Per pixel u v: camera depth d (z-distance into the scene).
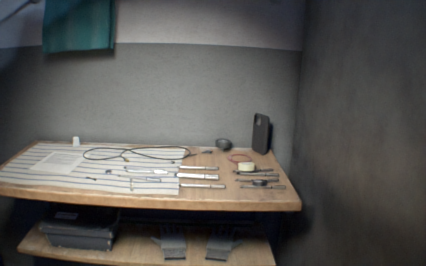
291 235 1.264
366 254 0.666
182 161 1.141
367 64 0.704
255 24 1.172
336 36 0.881
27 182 0.884
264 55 1.210
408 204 0.529
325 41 0.968
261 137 1.233
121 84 1.217
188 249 1.199
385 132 0.628
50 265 1.473
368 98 0.704
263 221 1.435
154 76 1.215
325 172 0.957
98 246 1.124
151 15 1.143
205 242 1.250
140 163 1.098
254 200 0.891
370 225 0.665
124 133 1.278
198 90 1.240
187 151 1.242
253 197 0.908
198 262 1.127
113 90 1.222
